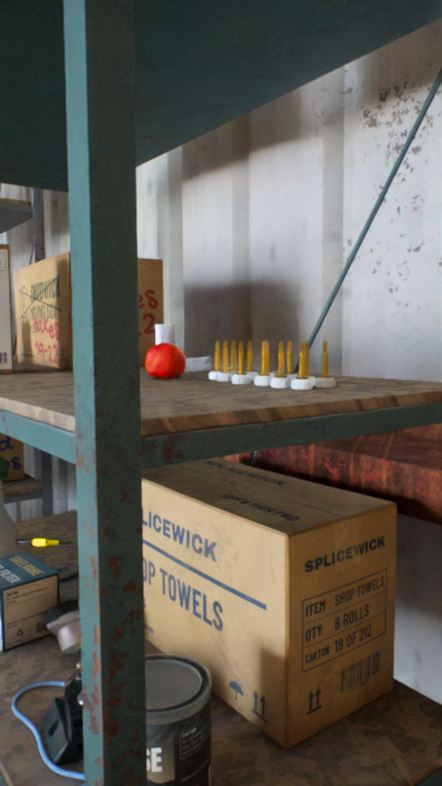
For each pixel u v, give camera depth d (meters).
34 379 0.855
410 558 1.092
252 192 1.442
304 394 0.608
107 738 0.420
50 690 0.817
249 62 0.848
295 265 1.293
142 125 1.097
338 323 1.232
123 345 0.409
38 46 0.797
